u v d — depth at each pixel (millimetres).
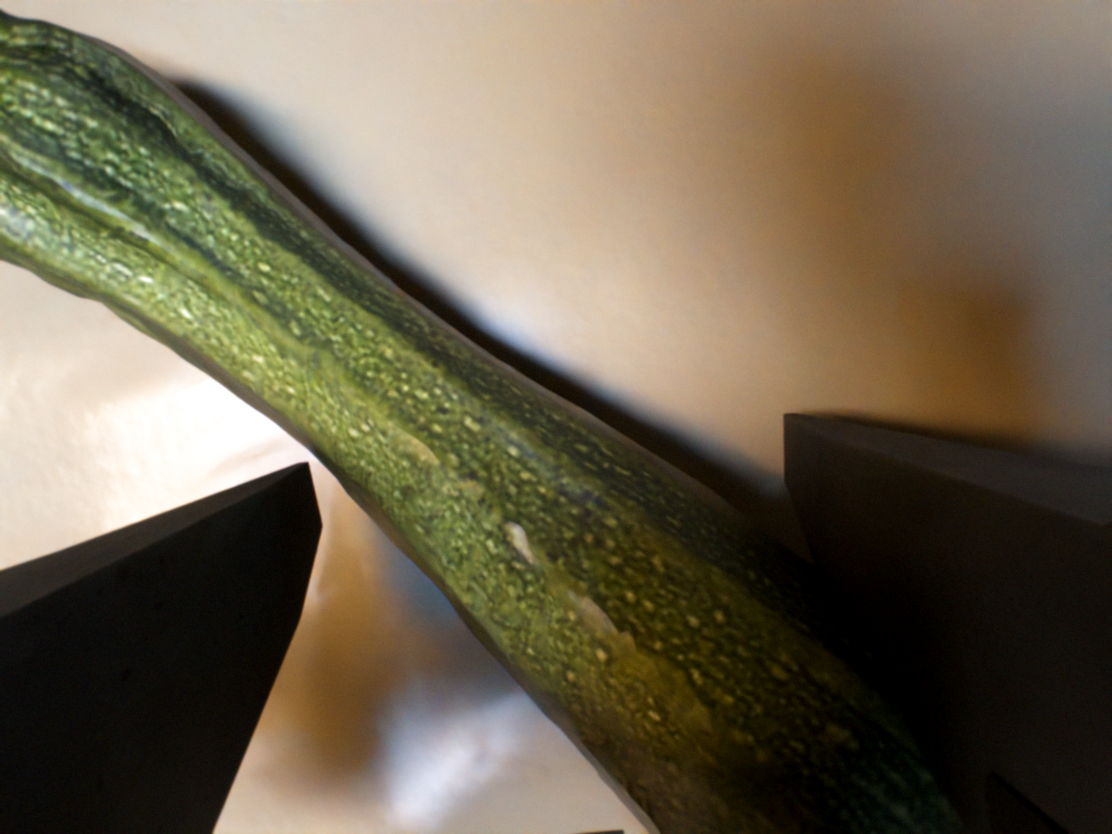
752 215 122
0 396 129
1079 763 59
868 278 120
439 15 126
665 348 122
